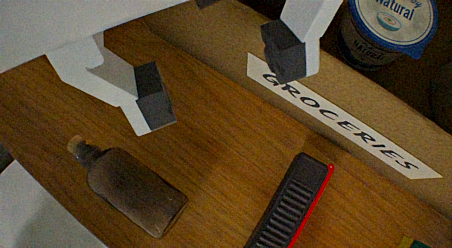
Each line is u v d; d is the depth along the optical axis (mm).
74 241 426
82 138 257
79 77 92
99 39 93
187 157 272
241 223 261
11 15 67
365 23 211
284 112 272
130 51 290
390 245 252
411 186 238
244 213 262
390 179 257
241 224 260
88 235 427
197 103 279
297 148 269
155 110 110
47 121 282
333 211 259
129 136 276
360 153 245
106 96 100
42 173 274
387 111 154
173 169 270
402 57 276
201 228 261
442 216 253
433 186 206
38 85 288
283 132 272
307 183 233
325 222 258
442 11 282
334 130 234
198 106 279
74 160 275
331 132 243
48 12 69
